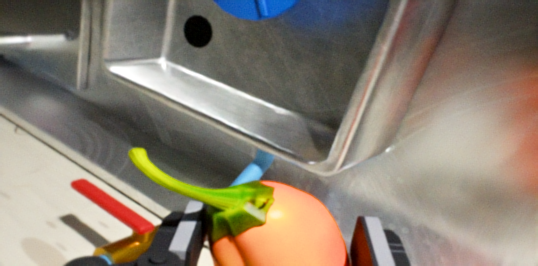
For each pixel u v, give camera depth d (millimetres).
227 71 450
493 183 341
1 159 490
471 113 336
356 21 359
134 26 449
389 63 291
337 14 366
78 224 416
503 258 352
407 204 386
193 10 453
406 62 309
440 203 369
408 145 371
